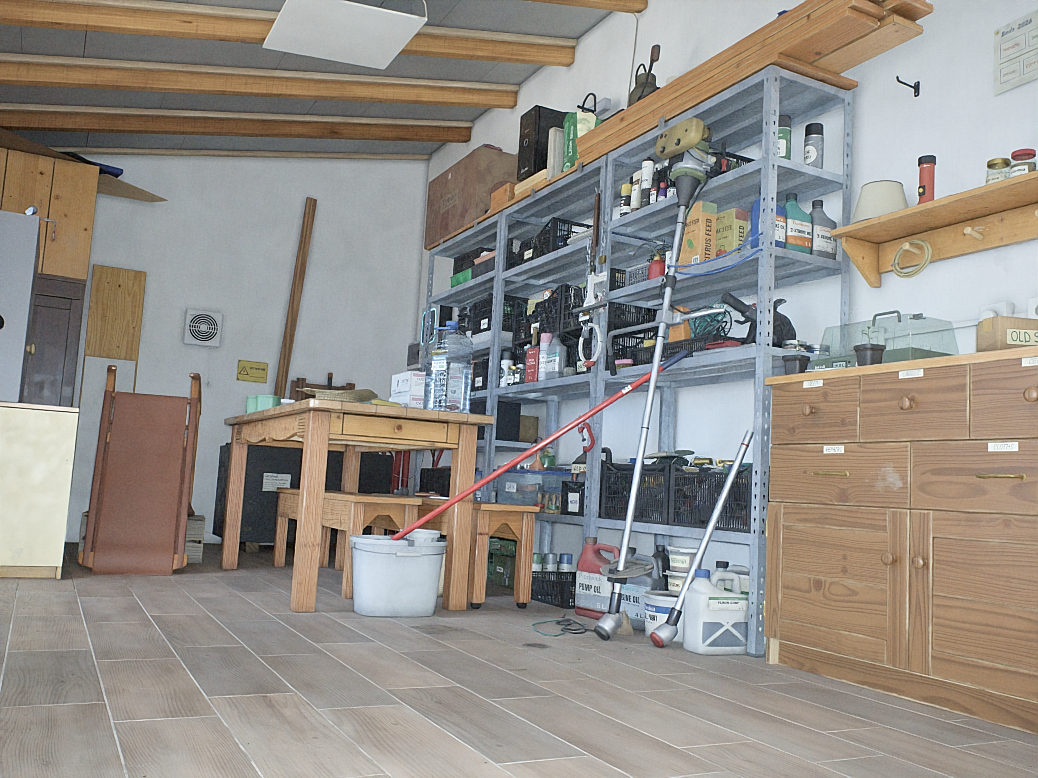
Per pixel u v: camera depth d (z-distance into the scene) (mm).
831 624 2564
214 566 4711
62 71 4608
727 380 3684
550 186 4437
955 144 2884
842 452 2583
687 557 3146
